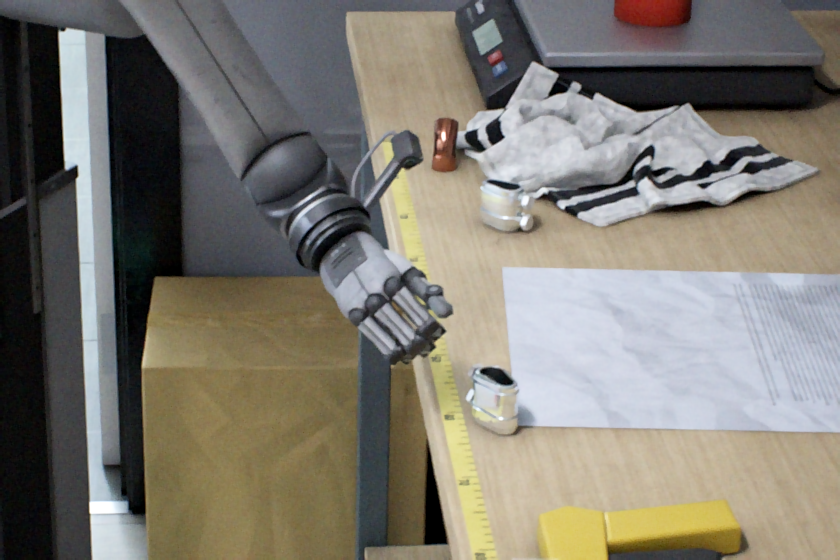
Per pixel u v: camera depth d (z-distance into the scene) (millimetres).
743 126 2220
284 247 3093
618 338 1736
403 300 1553
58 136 2228
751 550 1436
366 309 1560
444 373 1670
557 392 1644
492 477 1520
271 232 3081
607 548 1393
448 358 1695
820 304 1808
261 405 2825
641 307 1793
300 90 2998
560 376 1669
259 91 1612
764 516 1479
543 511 1477
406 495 2893
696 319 1774
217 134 1628
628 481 1519
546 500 1491
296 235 1610
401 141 1651
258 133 1620
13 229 2175
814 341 1740
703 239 1935
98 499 3273
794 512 1485
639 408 1622
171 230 3050
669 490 1509
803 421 1609
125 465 3264
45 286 2252
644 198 1988
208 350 2845
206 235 3074
